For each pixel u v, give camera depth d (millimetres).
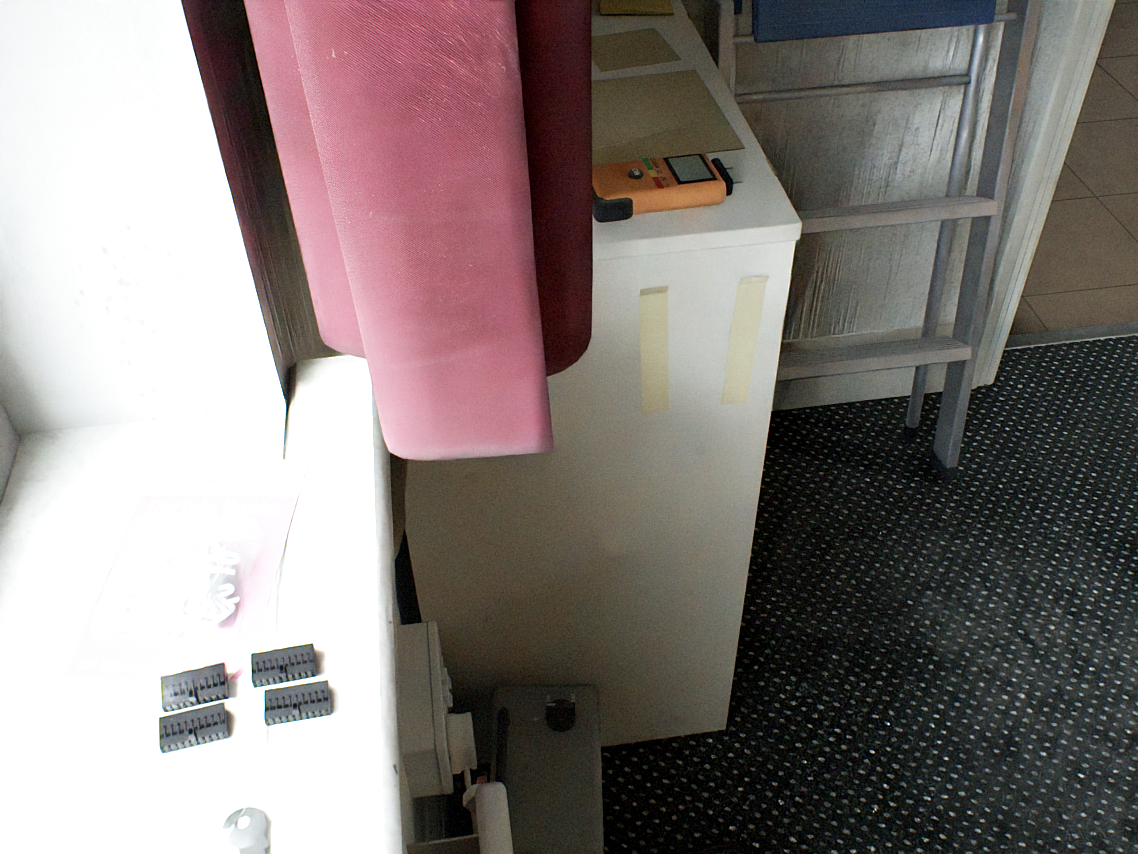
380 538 508
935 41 1470
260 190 572
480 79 376
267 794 419
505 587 1169
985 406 1864
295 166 487
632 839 1323
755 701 1457
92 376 543
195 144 470
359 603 479
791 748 1407
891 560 1626
